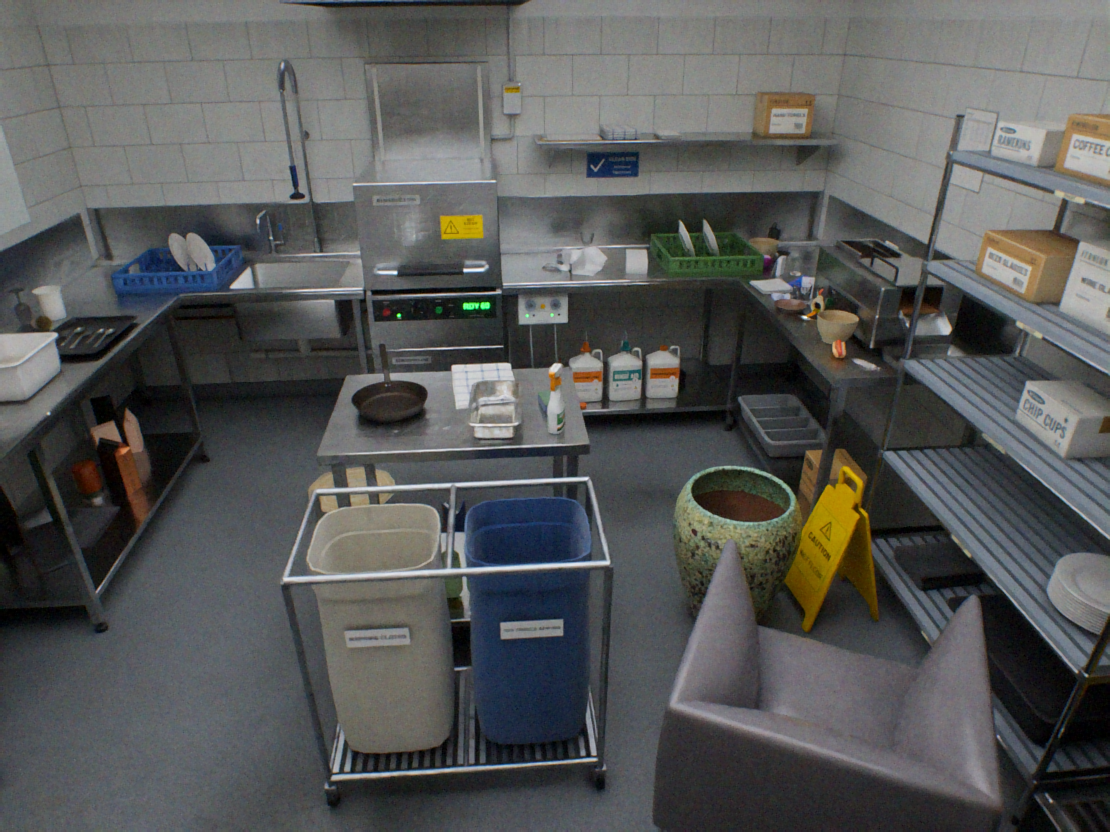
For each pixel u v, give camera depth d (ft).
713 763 5.522
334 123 13.203
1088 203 5.957
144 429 14.312
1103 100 7.684
